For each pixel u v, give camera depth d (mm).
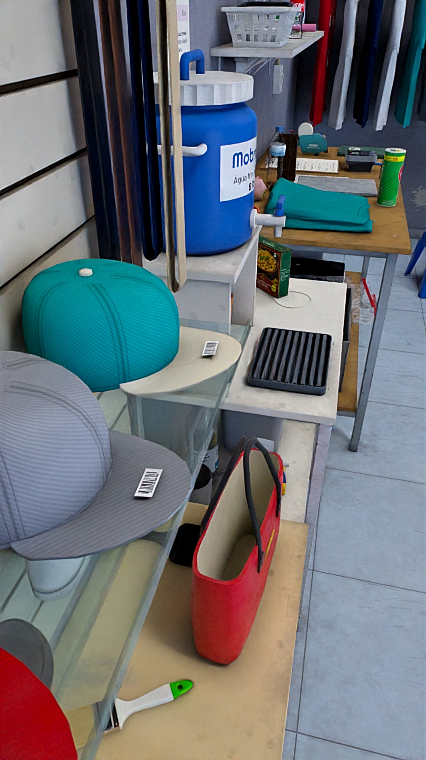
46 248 720
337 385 1116
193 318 994
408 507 1823
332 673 1371
